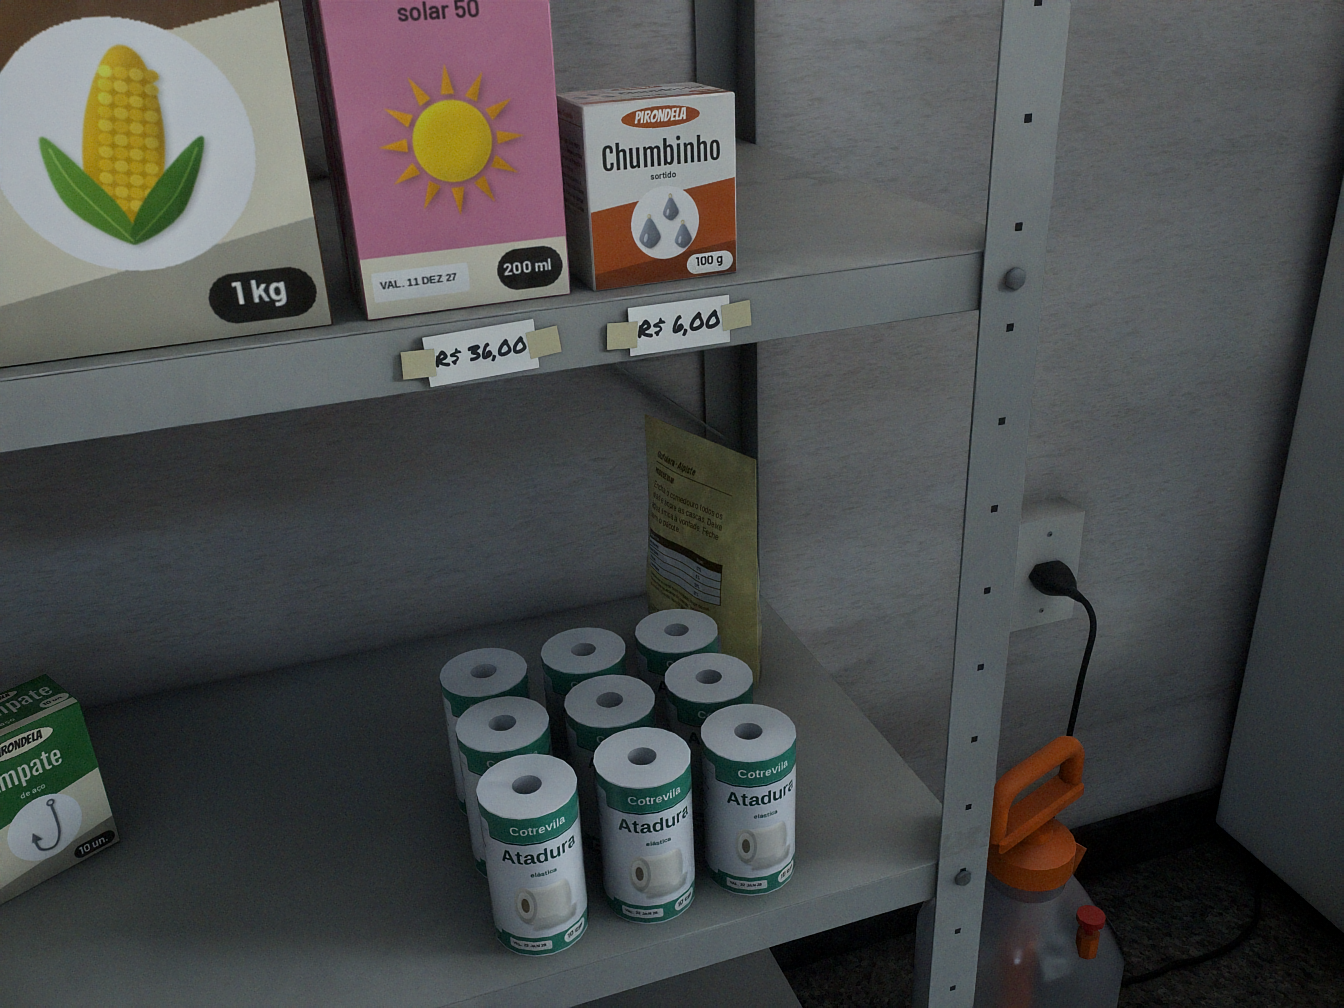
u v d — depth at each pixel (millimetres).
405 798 819
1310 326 1203
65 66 438
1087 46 999
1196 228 1109
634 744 699
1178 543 1264
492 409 954
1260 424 1234
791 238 618
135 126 453
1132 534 1237
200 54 451
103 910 734
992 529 648
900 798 799
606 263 535
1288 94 1084
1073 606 1250
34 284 463
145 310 480
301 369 497
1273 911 1362
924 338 1060
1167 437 1199
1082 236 1072
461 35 478
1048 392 1128
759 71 916
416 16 470
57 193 453
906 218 649
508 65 489
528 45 488
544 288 531
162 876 759
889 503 1119
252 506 921
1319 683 1245
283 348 491
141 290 477
